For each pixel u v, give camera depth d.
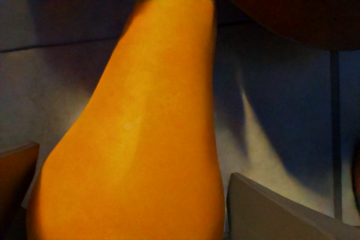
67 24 0.126
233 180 0.100
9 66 0.132
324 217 0.065
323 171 0.127
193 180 0.079
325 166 0.126
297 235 0.062
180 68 0.086
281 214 0.069
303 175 0.128
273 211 0.073
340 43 0.081
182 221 0.073
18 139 0.137
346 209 0.129
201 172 0.081
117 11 0.123
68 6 0.125
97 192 0.071
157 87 0.083
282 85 0.122
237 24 0.120
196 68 0.089
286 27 0.084
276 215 0.071
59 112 0.133
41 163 0.138
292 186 0.129
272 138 0.126
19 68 0.131
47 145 0.136
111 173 0.072
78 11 0.125
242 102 0.125
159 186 0.073
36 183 0.085
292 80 0.121
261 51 0.121
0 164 0.068
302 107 0.123
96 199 0.070
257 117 0.125
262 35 0.120
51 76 0.131
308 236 0.059
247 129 0.127
